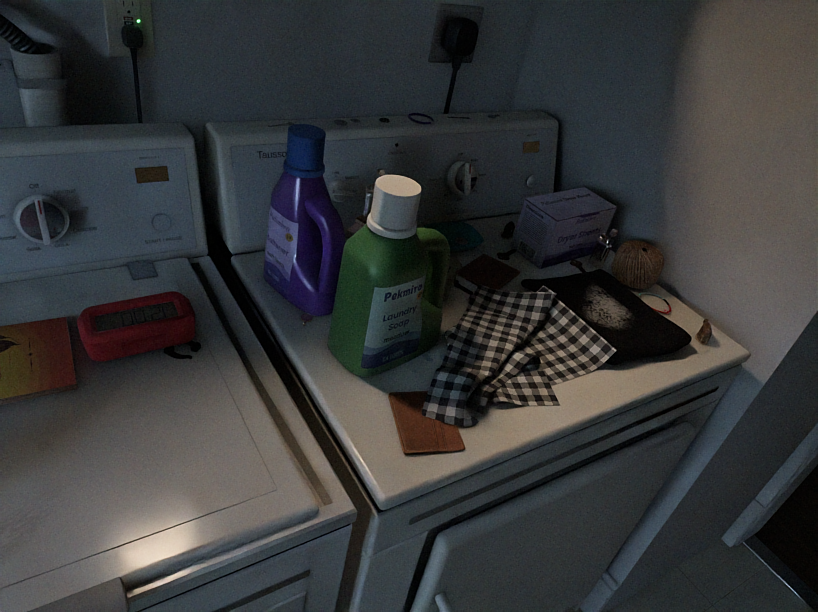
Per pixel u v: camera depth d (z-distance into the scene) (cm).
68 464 63.6
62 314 80.9
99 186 88.0
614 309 103.1
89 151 86.2
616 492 103.1
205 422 71.0
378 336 79.8
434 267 86.0
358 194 110.4
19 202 83.0
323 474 69.8
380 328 79.1
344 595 85.4
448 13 125.1
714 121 107.8
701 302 116.7
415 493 70.9
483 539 83.7
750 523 178.6
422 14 122.8
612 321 103.5
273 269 93.7
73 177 85.9
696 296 117.3
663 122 116.1
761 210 103.9
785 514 200.6
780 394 119.8
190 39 103.4
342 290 79.7
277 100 117.8
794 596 176.4
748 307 109.1
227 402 74.0
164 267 93.1
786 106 97.5
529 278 111.8
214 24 104.0
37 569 54.8
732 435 119.4
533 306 101.1
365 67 123.2
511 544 91.0
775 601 173.9
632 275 112.6
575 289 110.4
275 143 99.7
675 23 110.3
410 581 86.7
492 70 140.2
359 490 73.3
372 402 80.1
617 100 123.7
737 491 156.6
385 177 73.9
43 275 87.7
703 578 175.7
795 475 167.2
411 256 76.0
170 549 58.5
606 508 105.7
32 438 65.3
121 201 90.1
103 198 88.7
